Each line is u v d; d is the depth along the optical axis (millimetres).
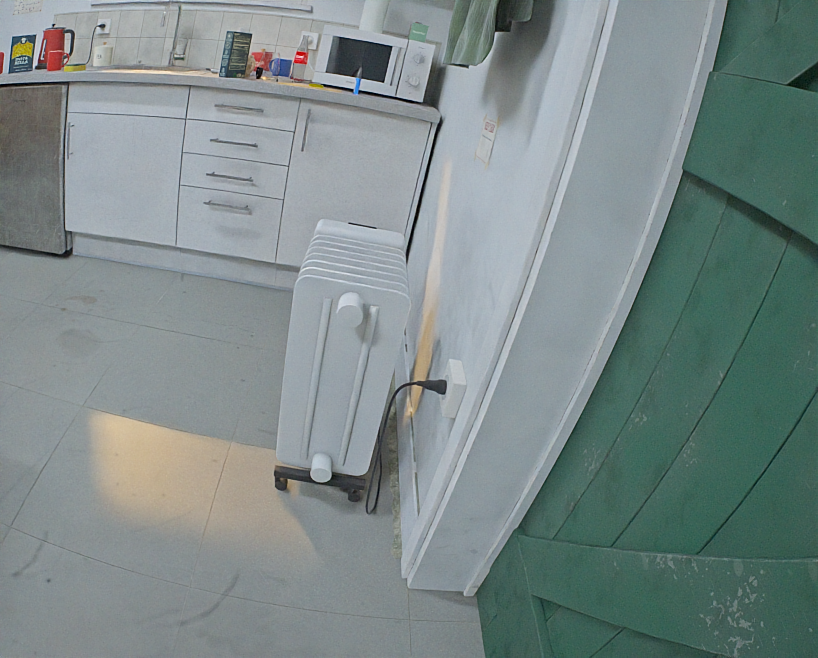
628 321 716
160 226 1984
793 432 362
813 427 337
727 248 504
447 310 1226
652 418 611
